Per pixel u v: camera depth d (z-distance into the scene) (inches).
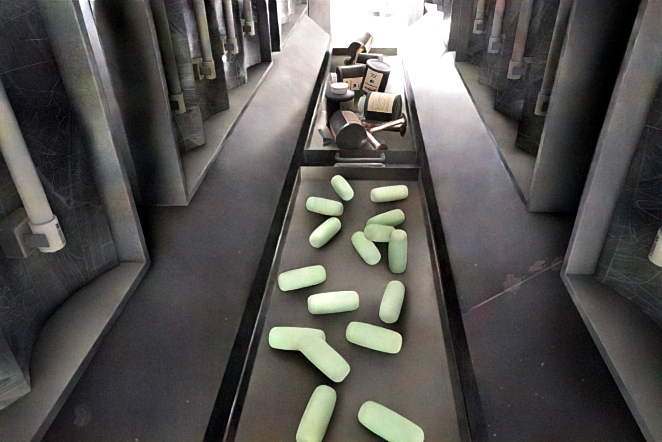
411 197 46.70
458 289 30.97
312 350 28.58
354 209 45.05
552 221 29.36
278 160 45.56
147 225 29.21
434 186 42.33
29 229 18.63
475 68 51.37
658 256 17.36
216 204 34.95
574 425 20.36
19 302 19.14
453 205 38.13
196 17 35.02
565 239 27.66
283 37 64.89
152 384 22.87
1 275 18.07
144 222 29.21
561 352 23.01
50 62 18.91
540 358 23.55
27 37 18.08
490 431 22.75
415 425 24.96
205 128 38.90
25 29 17.95
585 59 23.98
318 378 29.06
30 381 18.43
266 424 26.59
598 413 20.04
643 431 16.69
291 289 35.29
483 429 23.60
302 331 30.35
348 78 70.81
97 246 22.87
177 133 33.97
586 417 20.25
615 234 21.20
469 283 30.64
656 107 18.39
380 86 66.69
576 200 27.98
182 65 32.85
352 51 86.67
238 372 28.86
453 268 32.76
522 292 27.15
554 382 22.23
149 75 25.73
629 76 18.31
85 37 18.98
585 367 21.72
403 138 58.43
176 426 22.33
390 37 187.33
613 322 20.42
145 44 24.91
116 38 24.86
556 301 25.17
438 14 75.74
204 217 33.13
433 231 41.75
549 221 29.54
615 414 19.58
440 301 33.35
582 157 26.61
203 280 29.27
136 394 22.07
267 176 42.29
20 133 16.78
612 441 19.01
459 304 29.96
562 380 22.03
